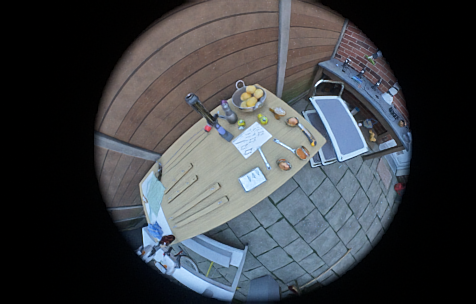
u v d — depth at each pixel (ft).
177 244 3.088
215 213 1.385
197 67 1.243
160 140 1.801
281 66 2.230
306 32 1.436
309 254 2.318
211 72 1.496
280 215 3.364
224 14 0.642
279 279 1.910
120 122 0.774
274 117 1.867
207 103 2.055
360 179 3.053
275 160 1.573
